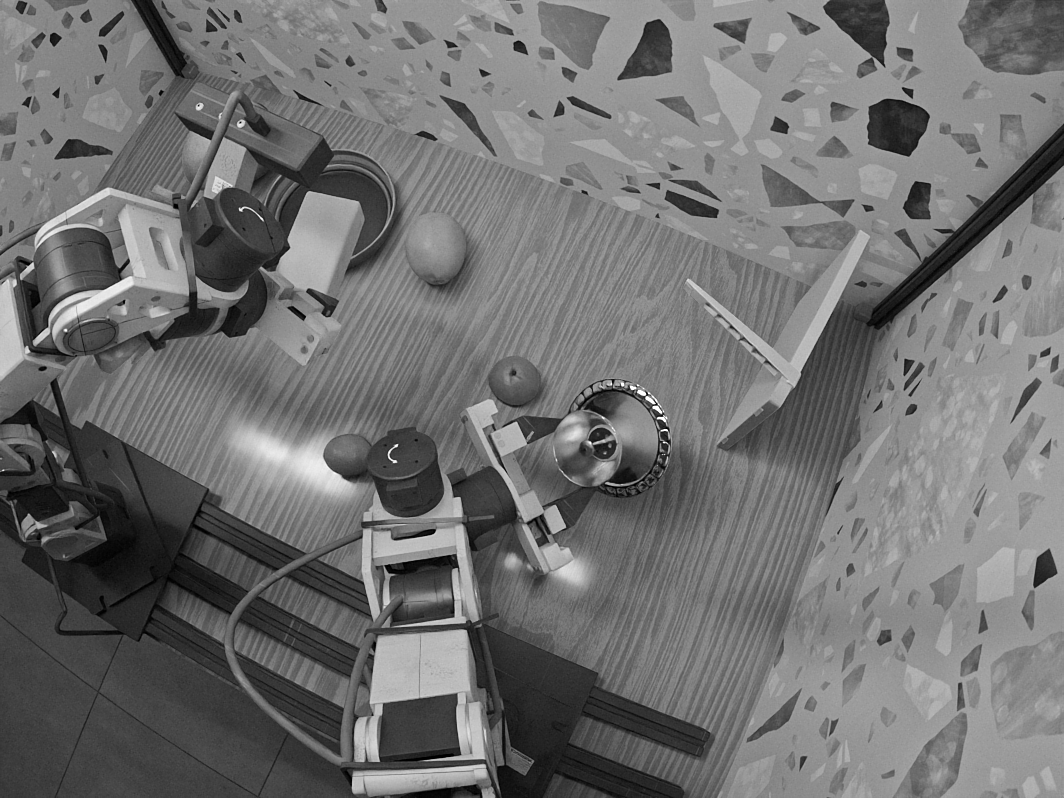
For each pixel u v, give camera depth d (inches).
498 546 31.82
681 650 30.42
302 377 34.11
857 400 33.42
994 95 19.26
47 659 60.65
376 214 36.34
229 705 59.84
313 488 32.62
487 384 33.88
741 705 29.66
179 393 33.98
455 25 28.21
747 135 27.26
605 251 35.71
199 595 30.15
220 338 34.74
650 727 28.46
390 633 19.41
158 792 57.33
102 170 37.47
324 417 33.54
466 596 20.70
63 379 34.30
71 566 30.19
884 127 23.24
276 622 29.99
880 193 26.52
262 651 30.57
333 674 30.30
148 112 39.01
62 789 57.00
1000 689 14.01
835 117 24.04
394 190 35.52
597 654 30.45
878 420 29.93
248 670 29.21
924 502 22.47
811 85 23.19
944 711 15.91
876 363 32.97
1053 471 15.45
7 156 30.06
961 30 17.82
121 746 58.48
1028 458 16.89
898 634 20.39
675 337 34.41
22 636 61.23
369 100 36.31
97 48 32.54
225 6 32.34
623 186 34.53
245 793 57.56
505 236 36.01
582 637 30.67
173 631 29.84
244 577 31.50
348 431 33.34
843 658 23.53
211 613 31.04
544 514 24.79
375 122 38.16
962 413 22.01
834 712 22.18
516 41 27.78
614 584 31.28
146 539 30.22
